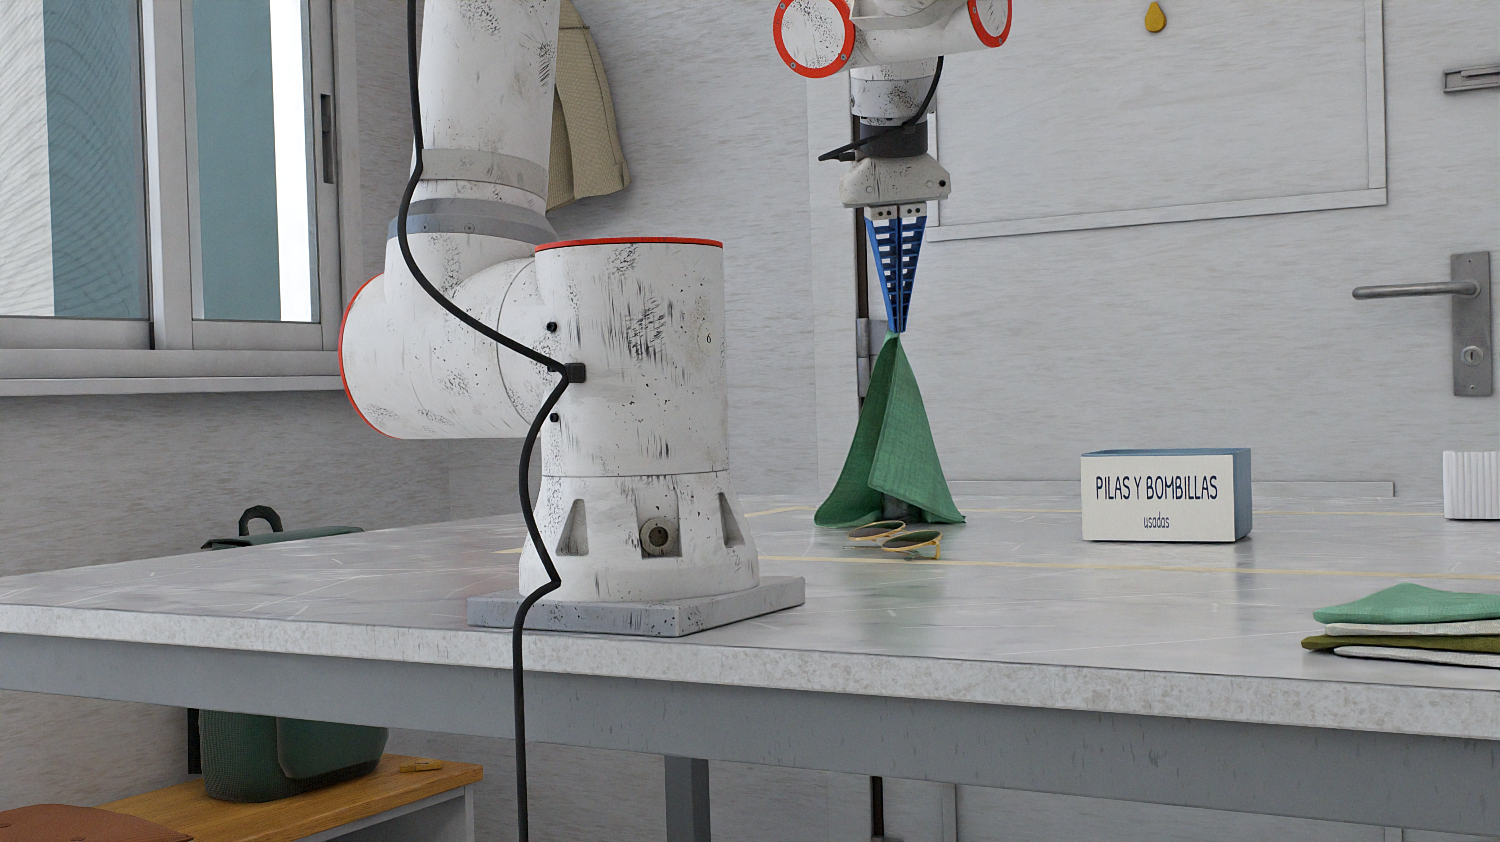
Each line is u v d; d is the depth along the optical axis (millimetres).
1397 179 2146
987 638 894
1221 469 1364
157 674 1140
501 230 1064
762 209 2647
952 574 1203
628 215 2785
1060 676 803
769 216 2641
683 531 971
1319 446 2208
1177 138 2295
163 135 2504
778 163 2629
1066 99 2378
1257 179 2240
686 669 911
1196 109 2280
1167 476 1382
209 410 2554
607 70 2799
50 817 2129
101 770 2379
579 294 977
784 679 880
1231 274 2262
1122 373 2347
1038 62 2398
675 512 976
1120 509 1399
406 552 1515
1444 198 2117
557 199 2752
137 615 1133
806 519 1760
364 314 1085
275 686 1083
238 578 1329
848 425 2564
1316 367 2207
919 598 1072
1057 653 837
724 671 899
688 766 2235
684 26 2715
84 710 2357
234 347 2614
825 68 1413
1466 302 2103
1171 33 2295
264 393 2648
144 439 2451
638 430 972
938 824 2519
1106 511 1404
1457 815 725
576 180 2702
